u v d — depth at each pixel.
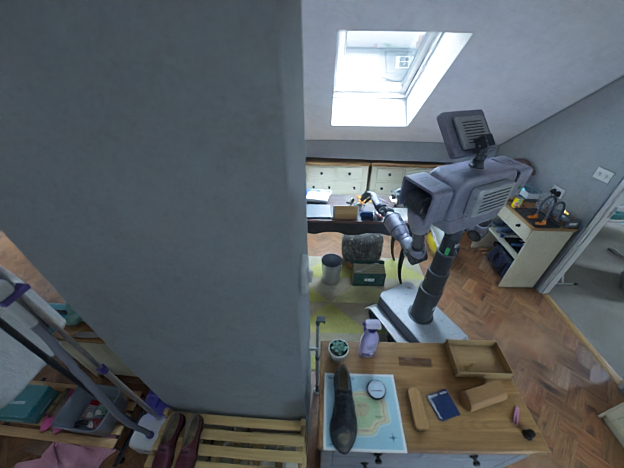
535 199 2.494
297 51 0.532
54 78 0.359
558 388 1.766
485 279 2.694
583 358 1.942
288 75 0.419
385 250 3.121
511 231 2.660
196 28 0.319
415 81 2.490
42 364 1.222
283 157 0.423
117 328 0.789
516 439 0.851
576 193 2.139
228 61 0.341
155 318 0.738
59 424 1.378
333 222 2.154
